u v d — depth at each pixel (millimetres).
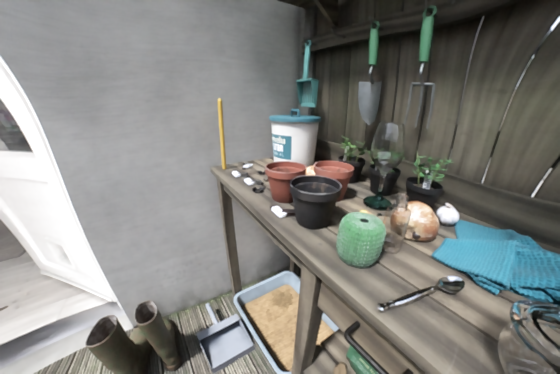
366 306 248
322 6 625
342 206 512
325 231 412
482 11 348
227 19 703
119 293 817
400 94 592
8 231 1593
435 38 458
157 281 909
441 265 306
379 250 300
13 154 731
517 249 271
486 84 396
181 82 706
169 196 824
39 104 495
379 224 304
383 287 275
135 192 743
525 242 304
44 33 462
